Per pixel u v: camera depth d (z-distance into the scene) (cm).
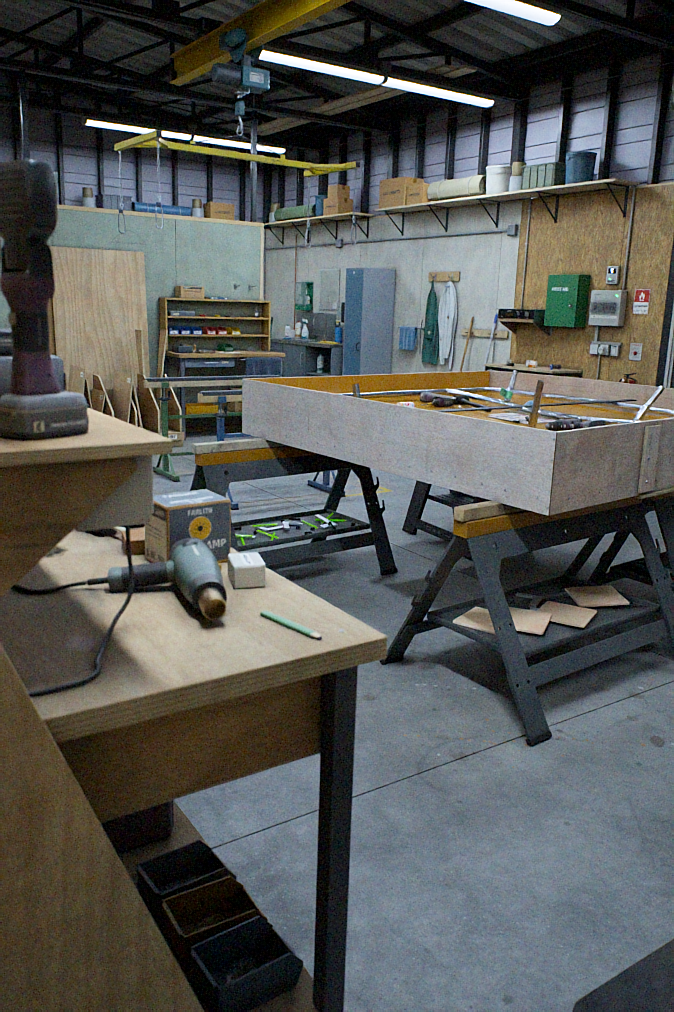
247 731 120.7
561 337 772.0
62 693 101.7
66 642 116.8
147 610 129.7
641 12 641.3
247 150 1176.5
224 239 859.4
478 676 317.6
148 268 821.9
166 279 834.4
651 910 195.8
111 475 99.9
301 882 201.6
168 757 114.2
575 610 321.4
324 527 434.5
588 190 726.4
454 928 188.2
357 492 623.4
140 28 770.5
